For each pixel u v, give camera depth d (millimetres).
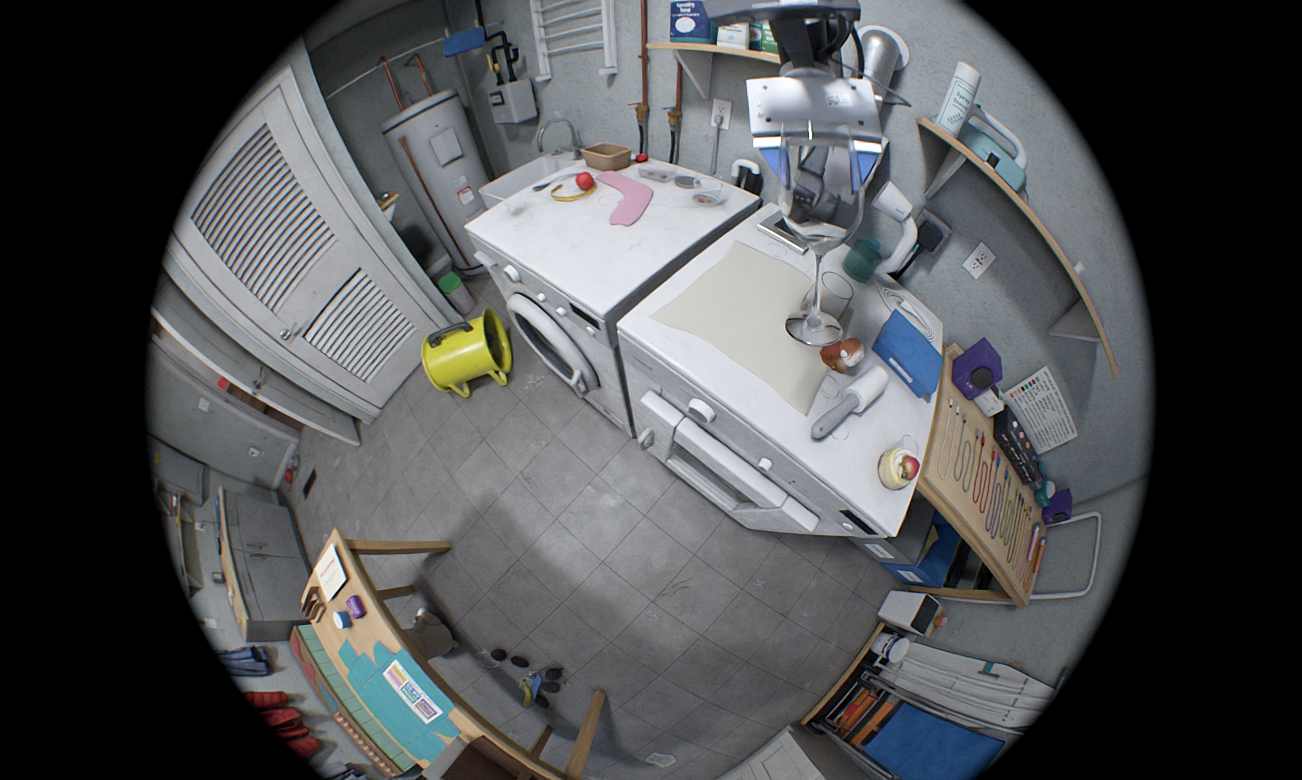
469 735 303
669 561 1217
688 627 1079
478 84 942
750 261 620
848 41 206
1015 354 438
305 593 381
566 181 807
